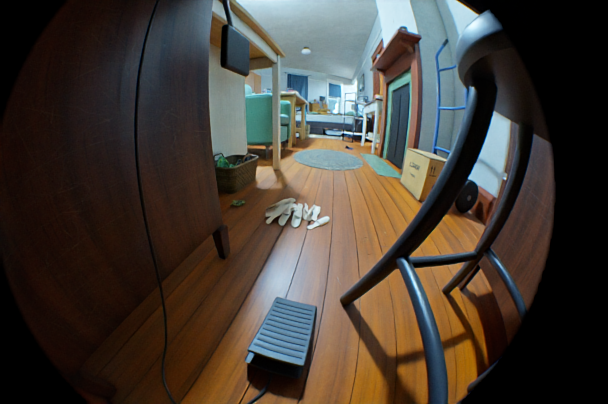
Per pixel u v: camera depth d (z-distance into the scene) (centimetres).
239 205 68.7
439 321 16.9
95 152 11.6
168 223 24.3
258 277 36.8
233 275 37.1
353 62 460.3
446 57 51.3
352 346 19.6
